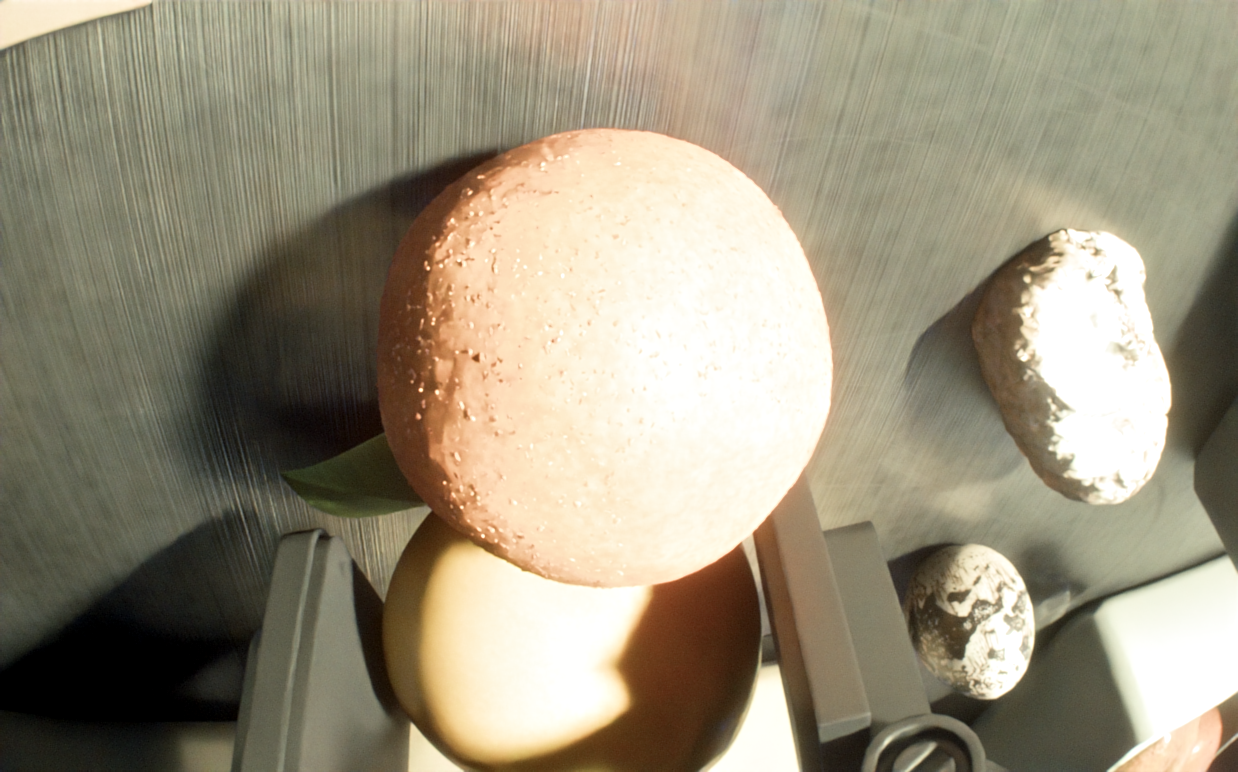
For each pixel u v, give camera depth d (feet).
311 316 0.362
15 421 0.361
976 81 0.348
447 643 0.348
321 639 0.350
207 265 0.333
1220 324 0.515
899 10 0.319
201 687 0.551
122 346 0.349
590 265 0.239
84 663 0.510
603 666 0.337
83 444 0.381
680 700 0.344
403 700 0.376
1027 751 0.829
